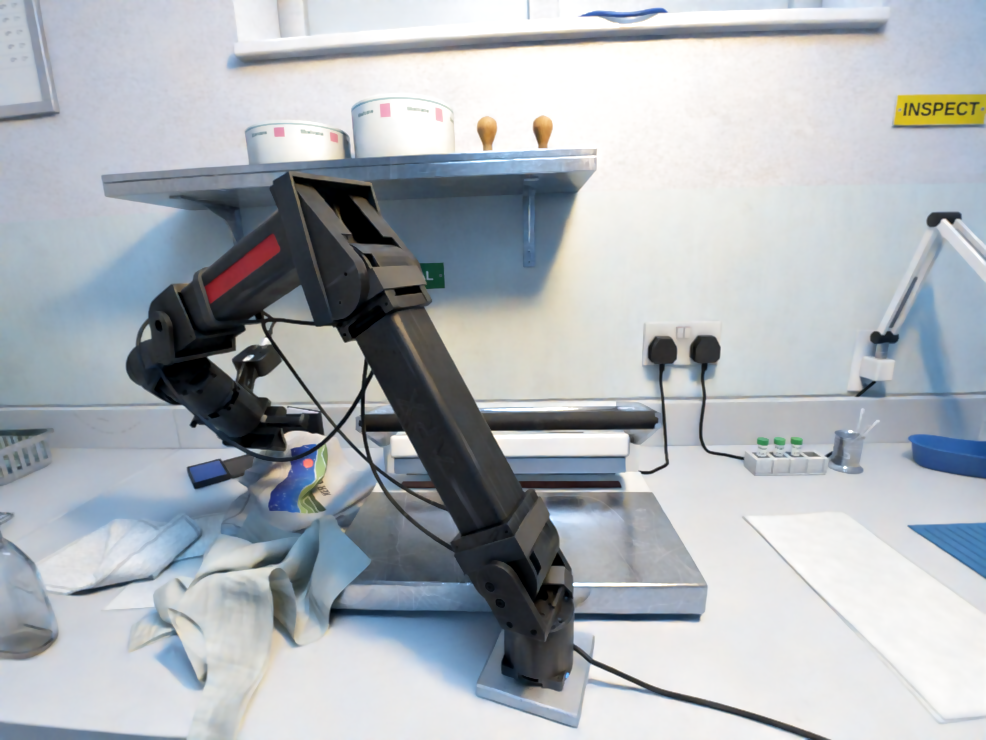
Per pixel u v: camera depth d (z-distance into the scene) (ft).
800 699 1.172
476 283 2.775
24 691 1.246
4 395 3.154
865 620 1.405
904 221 2.547
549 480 2.154
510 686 1.205
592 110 2.510
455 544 1.183
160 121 2.647
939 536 1.811
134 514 2.217
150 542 1.757
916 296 2.429
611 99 2.491
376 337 1.152
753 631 1.403
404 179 2.077
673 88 2.459
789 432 2.793
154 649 1.398
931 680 1.186
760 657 1.308
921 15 2.297
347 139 2.346
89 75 2.603
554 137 2.556
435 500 1.989
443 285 2.779
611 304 2.760
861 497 2.159
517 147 2.579
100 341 3.008
